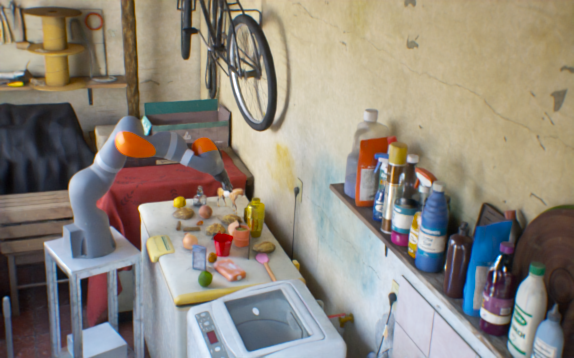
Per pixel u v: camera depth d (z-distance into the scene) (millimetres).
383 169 2759
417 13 2680
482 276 2137
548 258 2018
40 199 4795
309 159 3821
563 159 2027
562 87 2009
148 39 5670
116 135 3635
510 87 2212
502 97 2251
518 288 2128
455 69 2476
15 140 4846
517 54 2172
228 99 5245
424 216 2361
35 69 5478
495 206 2328
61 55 5134
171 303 3622
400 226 2541
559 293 1981
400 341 2997
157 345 4168
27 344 4641
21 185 4919
